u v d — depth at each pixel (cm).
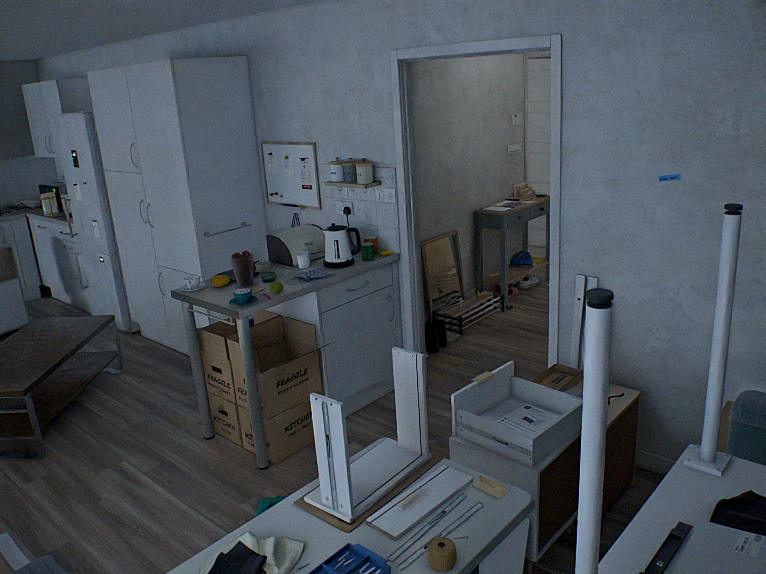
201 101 422.5
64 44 532.0
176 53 498.9
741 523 150.7
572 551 270.2
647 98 275.3
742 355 276.6
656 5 262.5
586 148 299.9
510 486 195.9
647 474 317.2
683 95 265.1
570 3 286.3
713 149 262.9
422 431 208.4
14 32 408.5
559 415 265.7
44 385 424.0
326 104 405.0
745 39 244.1
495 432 244.8
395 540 175.9
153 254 482.3
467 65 522.9
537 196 592.0
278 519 188.1
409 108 368.5
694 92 261.9
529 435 252.7
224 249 454.2
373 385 407.9
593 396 105.2
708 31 252.1
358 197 406.7
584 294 319.0
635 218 293.1
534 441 233.6
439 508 188.2
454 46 330.8
